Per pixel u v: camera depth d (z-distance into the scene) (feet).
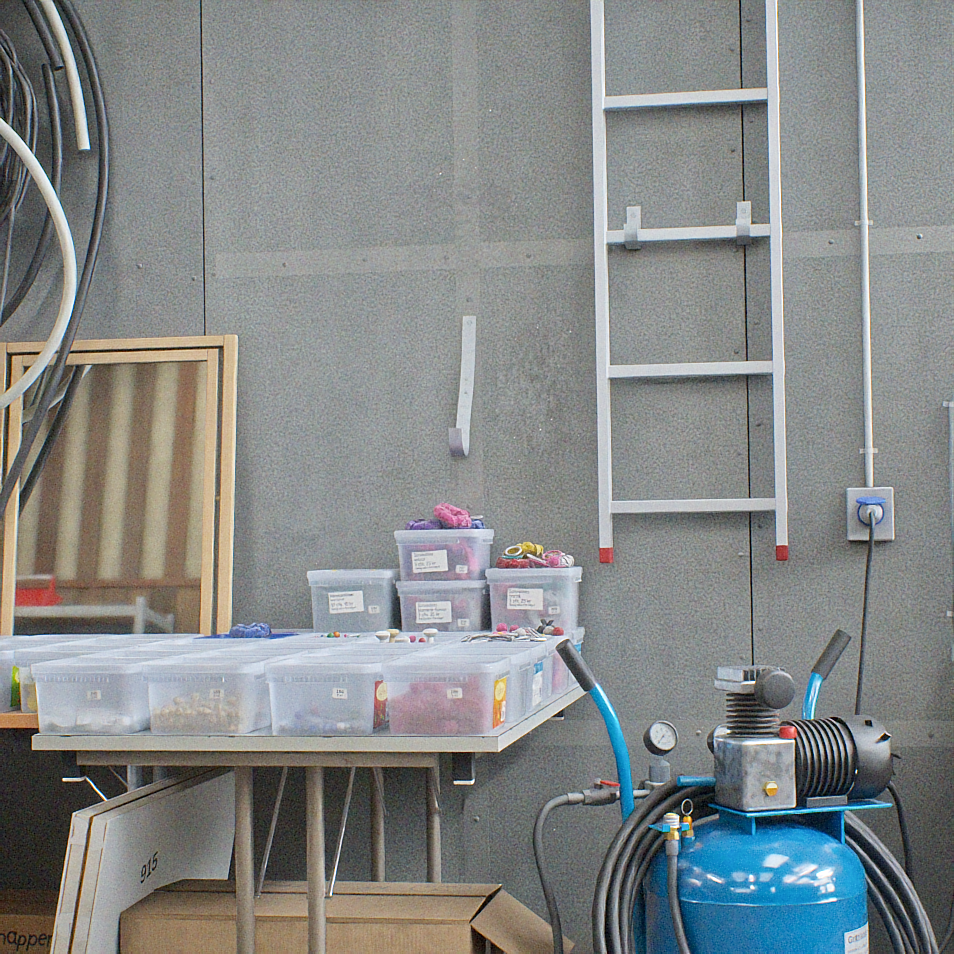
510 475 14.410
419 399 14.546
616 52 14.350
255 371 14.775
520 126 14.463
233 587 14.763
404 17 14.640
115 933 11.266
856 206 14.015
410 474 14.543
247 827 10.887
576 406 14.337
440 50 14.585
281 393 14.735
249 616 14.735
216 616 14.781
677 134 14.256
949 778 13.801
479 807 14.386
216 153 14.873
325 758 10.565
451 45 14.571
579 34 14.402
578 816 14.258
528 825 14.321
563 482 14.339
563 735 14.290
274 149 14.793
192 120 14.913
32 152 14.755
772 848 10.573
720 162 14.195
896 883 11.271
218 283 14.844
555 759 14.298
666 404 14.220
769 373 13.925
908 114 13.967
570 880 14.256
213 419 14.674
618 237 14.136
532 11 14.469
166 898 11.612
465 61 14.546
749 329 14.128
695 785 10.980
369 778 14.540
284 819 14.647
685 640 14.153
